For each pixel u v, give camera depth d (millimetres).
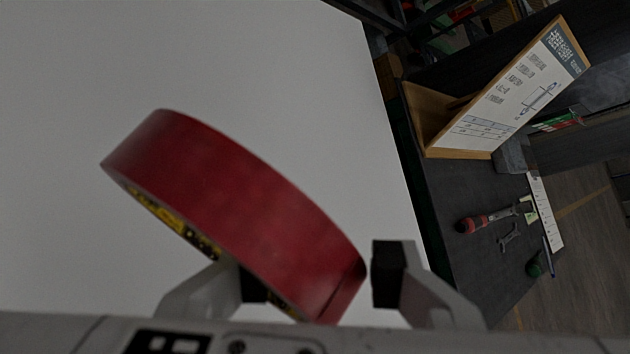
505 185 1201
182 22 463
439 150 872
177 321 93
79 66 358
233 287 126
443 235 779
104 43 383
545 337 90
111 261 330
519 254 1102
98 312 311
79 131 341
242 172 114
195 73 455
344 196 599
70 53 355
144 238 356
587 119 1607
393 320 598
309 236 117
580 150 1723
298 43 629
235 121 479
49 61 340
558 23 675
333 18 739
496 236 1006
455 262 783
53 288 294
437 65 2093
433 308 107
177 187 111
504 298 920
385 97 2164
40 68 333
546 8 1809
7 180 293
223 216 109
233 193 111
